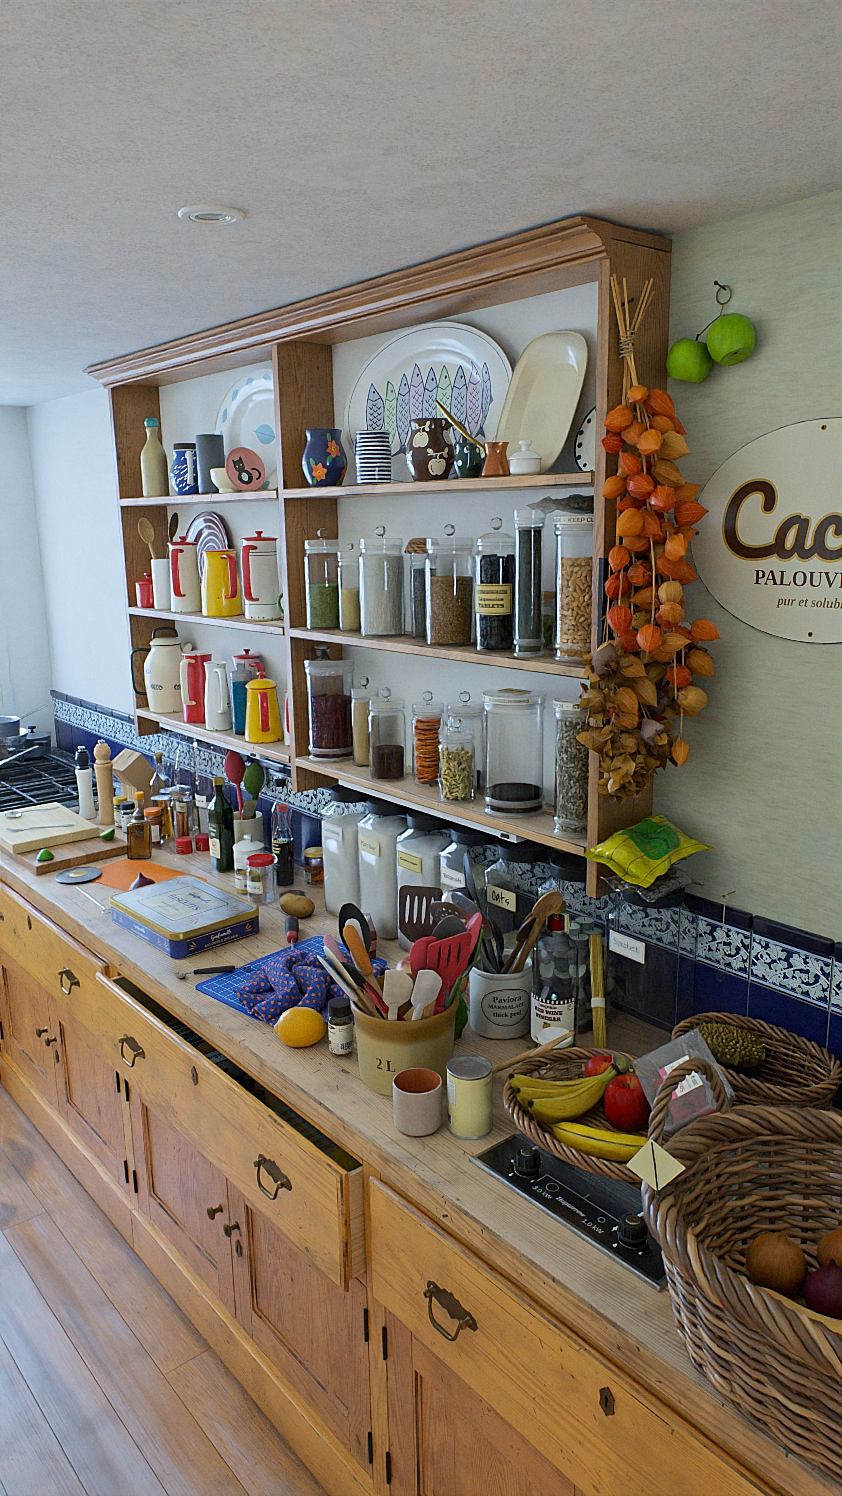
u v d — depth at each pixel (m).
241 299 2.128
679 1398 1.181
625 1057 1.597
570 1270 1.337
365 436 2.165
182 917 2.384
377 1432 1.810
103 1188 2.761
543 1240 1.393
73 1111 2.906
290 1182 1.803
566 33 0.976
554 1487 1.437
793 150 1.304
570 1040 1.743
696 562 1.741
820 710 1.612
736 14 0.945
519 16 0.942
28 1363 2.297
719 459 1.682
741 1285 1.049
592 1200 1.463
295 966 2.091
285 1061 1.864
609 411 1.655
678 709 1.727
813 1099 1.551
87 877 2.821
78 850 2.997
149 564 3.220
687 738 1.818
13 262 1.795
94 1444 2.092
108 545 3.620
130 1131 2.562
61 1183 2.921
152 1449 2.078
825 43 1.007
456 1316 1.519
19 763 3.946
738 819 1.761
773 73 1.074
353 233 1.650
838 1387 0.983
